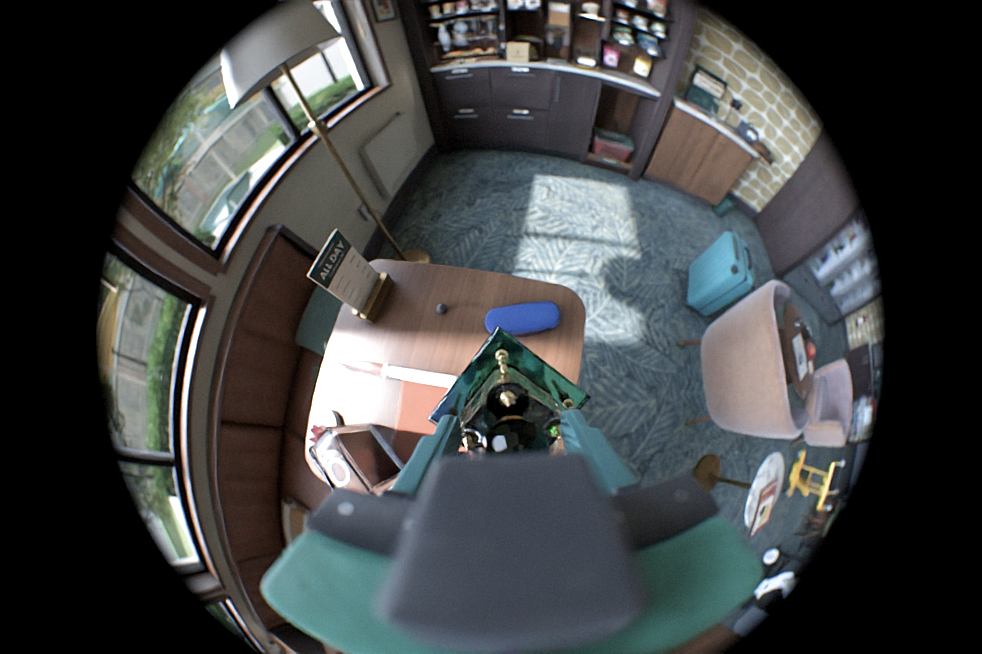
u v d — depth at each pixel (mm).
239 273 551
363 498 50
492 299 518
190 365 348
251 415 568
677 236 1387
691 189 1369
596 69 795
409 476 78
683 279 1280
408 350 499
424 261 1412
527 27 692
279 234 617
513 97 1178
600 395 1130
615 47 659
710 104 655
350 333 523
